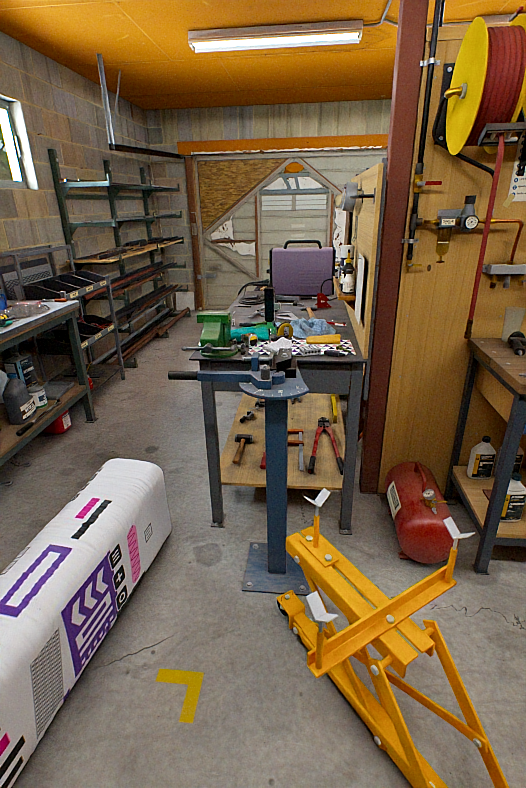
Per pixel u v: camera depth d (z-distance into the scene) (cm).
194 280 646.3
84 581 142.2
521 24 129.1
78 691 144.4
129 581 169.9
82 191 414.7
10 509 232.5
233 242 623.2
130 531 168.0
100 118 445.4
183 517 223.7
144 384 391.0
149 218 471.8
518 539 177.4
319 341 191.9
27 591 131.7
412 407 215.1
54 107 366.1
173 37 319.6
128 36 315.8
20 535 213.8
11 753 115.7
